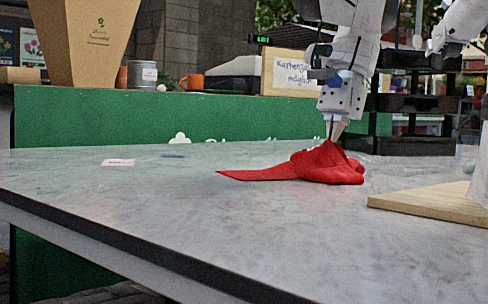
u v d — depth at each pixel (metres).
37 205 0.683
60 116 1.610
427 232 0.588
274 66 2.260
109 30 1.708
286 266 0.446
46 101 1.578
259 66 2.643
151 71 1.901
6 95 1.624
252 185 0.875
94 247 0.603
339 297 0.378
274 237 0.541
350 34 0.991
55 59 1.700
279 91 2.295
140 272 0.539
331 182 0.906
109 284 1.740
